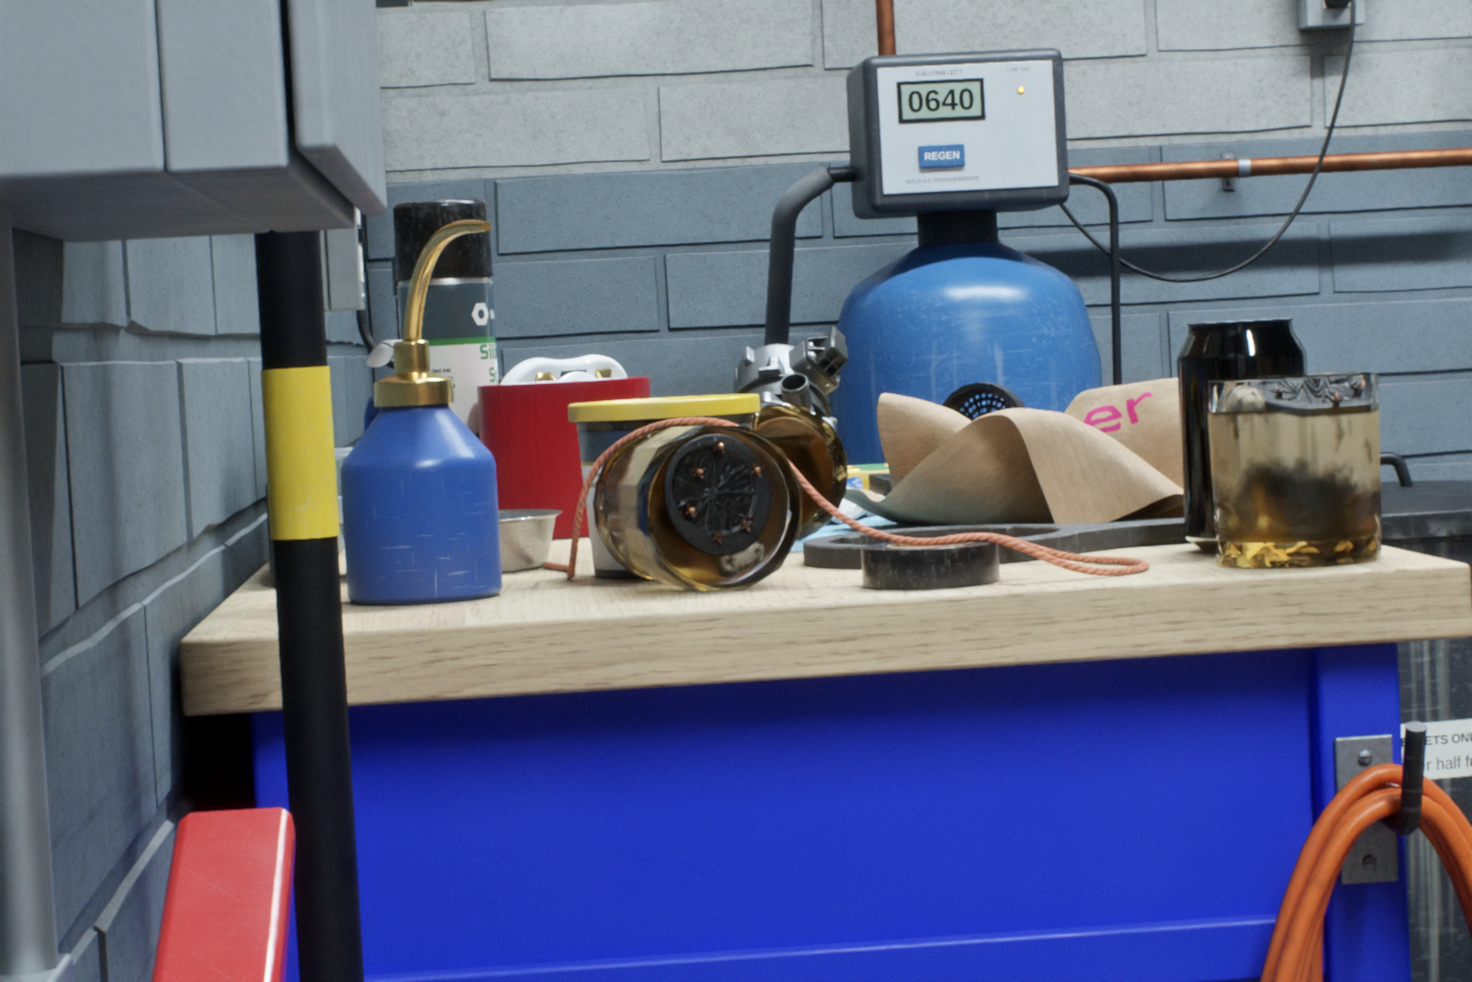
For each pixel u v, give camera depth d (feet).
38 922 2.833
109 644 3.942
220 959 1.885
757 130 12.385
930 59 11.076
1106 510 5.760
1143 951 4.858
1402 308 12.604
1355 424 4.866
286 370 4.207
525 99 12.315
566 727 4.813
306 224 3.575
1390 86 12.563
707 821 4.836
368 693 4.671
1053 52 11.108
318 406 4.223
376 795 4.796
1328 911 4.866
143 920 4.110
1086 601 4.745
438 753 4.800
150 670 4.390
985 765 4.864
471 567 5.086
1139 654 4.755
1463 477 12.655
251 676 4.657
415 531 5.050
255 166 2.551
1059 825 4.876
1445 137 12.588
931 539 4.930
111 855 3.848
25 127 2.535
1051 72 11.099
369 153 3.287
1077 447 5.771
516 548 5.683
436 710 4.797
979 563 4.858
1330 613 4.773
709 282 12.394
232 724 5.654
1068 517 5.745
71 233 3.484
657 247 12.384
